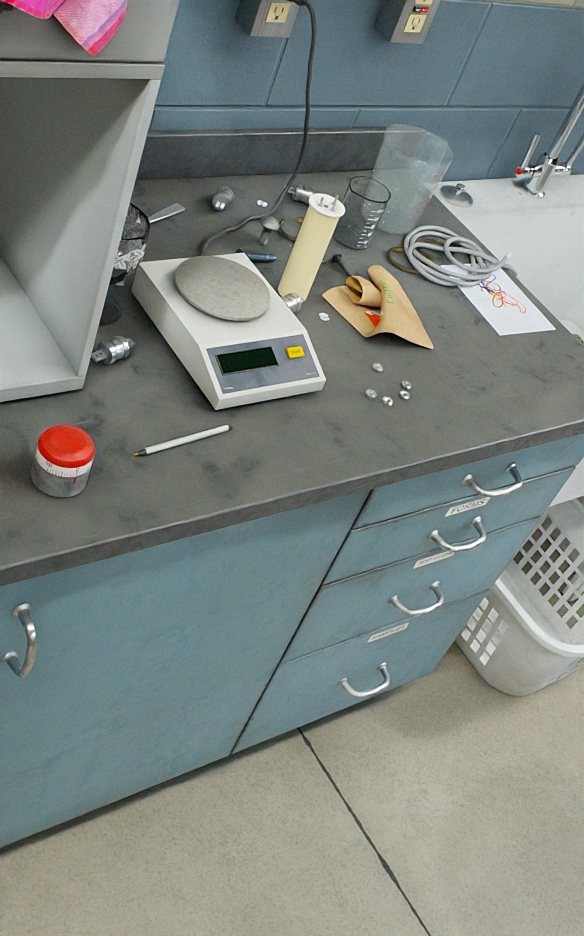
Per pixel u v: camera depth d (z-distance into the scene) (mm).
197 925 1853
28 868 1829
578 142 2209
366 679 2076
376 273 1679
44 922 1776
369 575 1719
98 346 1383
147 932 1818
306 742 2178
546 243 2285
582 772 2348
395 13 1723
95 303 1238
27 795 1638
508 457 1672
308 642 1787
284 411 1438
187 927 1845
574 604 2569
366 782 2158
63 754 1600
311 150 1874
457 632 2161
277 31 1608
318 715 2080
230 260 1516
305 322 1594
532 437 1589
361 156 1952
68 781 1681
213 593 1480
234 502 1293
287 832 2027
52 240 1294
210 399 1389
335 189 1900
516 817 2213
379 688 2021
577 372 1736
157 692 1617
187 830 1967
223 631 1584
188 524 1254
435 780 2213
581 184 2346
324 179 1912
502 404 1608
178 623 1490
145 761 1788
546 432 1603
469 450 1510
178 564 1371
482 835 2158
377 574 1733
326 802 2098
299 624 1722
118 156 1132
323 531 1520
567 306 2511
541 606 2639
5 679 1351
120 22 971
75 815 1797
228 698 1780
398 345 1629
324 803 2095
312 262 1572
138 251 1368
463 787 2223
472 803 2203
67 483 1194
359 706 2281
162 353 1441
